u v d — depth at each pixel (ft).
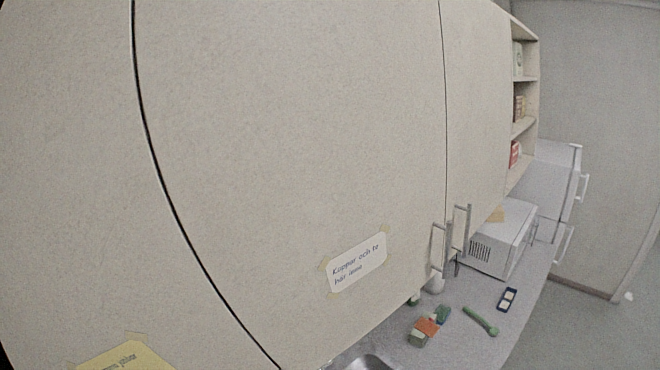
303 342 1.061
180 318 0.597
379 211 1.239
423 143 1.372
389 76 1.075
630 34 2.858
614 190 4.383
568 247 5.797
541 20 4.429
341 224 1.079
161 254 0.546
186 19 0.457
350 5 0.831
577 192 5.257
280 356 0.966
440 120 1.446
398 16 1.018
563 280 6.103
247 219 0.763
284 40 0.702
